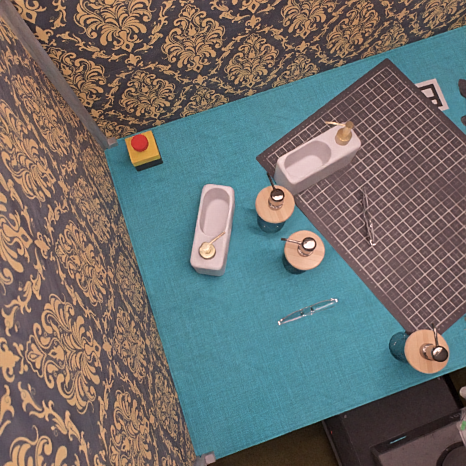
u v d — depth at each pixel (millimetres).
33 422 328
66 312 467
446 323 932
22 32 636
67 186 633
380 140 1030
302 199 1000
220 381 916
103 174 934
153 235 990
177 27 757
